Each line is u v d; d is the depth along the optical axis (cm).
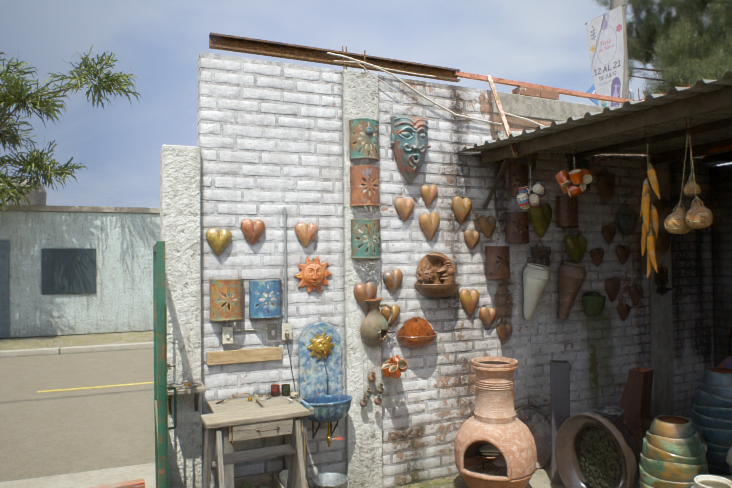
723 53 811.4
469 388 463.7
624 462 364.4
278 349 396.0
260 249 395.9
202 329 378.1
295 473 242.4
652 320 550.8
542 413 488.3
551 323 501.0
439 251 455.3
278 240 401.5
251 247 393.3
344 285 420.4
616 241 536.9
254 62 397.9
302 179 410.2
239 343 388.0
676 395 566.3
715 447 382.2
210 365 379.5
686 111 297.9
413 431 441.2
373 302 414.6
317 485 381.6
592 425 391.6
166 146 367.0
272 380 396.5
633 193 547.7
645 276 551.4
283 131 405.0
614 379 530.8
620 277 537.8
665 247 551.3
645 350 548.9
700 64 787.6
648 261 322.9
